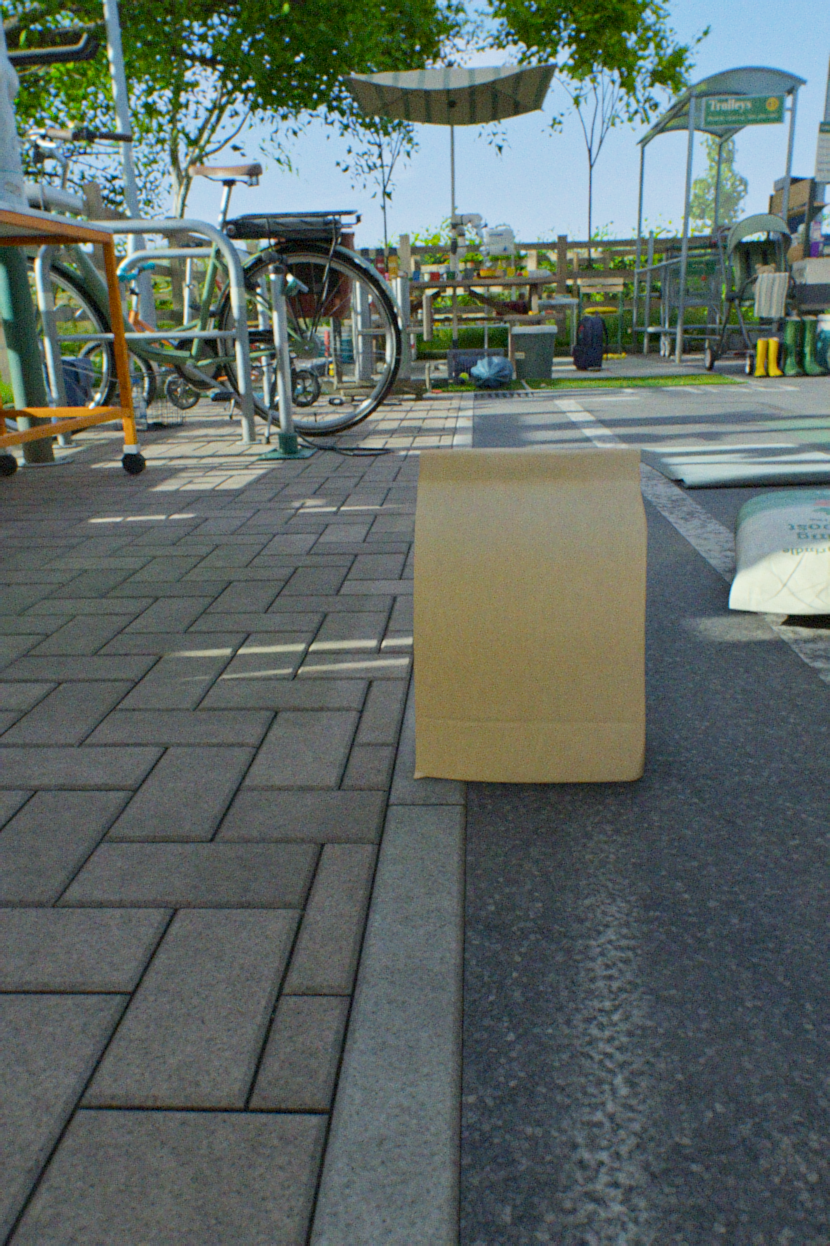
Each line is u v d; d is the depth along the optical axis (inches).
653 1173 20.26
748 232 267.96
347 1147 21.12
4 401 187.84
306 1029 24.63
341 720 43.70
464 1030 24.39
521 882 30.65
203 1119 22.02
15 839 34.35
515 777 37.09
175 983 26.49
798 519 59.95
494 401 209.63
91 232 106.44
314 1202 20.12
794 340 255.61
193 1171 20.71
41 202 115.78
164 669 50.88
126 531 85.88
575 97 444.70
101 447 148.42
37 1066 23.76
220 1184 20.37
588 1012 24.89
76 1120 22.11
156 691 47.83
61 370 146.14
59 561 75.41
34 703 47.03
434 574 36.15
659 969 26.44
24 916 29.76
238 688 47.81
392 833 33.87
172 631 57.25
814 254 323.75
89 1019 25.28
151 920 29.32
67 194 122.66
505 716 36.57
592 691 35.99
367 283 144.05
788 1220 19.18
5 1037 24.77
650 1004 25.12
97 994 26.54
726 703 44.19
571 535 35.55
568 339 451.58
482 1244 18.83
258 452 137.06
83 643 55.51
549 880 30.72
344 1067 23.52
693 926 28.24
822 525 58.63
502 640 35.78
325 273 141.32
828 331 263.37
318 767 39.14
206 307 147.03
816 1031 24.07
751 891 29.87
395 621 57.89
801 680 46.68
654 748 39.82
